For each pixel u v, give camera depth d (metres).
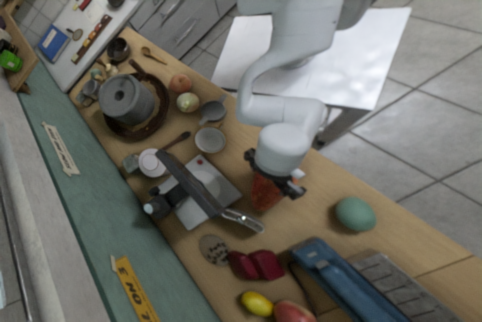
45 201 0.534
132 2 1.156
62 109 1.119
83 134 1.049
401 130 0.986
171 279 0.635
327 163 0.583
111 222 0.651
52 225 0.491
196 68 1.676
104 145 1.084
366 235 0.513
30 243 0.457
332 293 0.489
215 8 1.460
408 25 1.053
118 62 1.170
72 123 1.062
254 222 0.577
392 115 1.013
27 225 0.478
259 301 0.570
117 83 0.919
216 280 0.669
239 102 0.486
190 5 1.342
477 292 0.415
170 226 0.792
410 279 0.433
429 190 0.902
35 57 0.823
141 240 0.686
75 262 0.457
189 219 0.740
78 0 1.498
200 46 1.701
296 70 0.771
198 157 0.772
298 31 0.382
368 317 0.427
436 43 0.987
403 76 1.022
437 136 0.923
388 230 0.496
